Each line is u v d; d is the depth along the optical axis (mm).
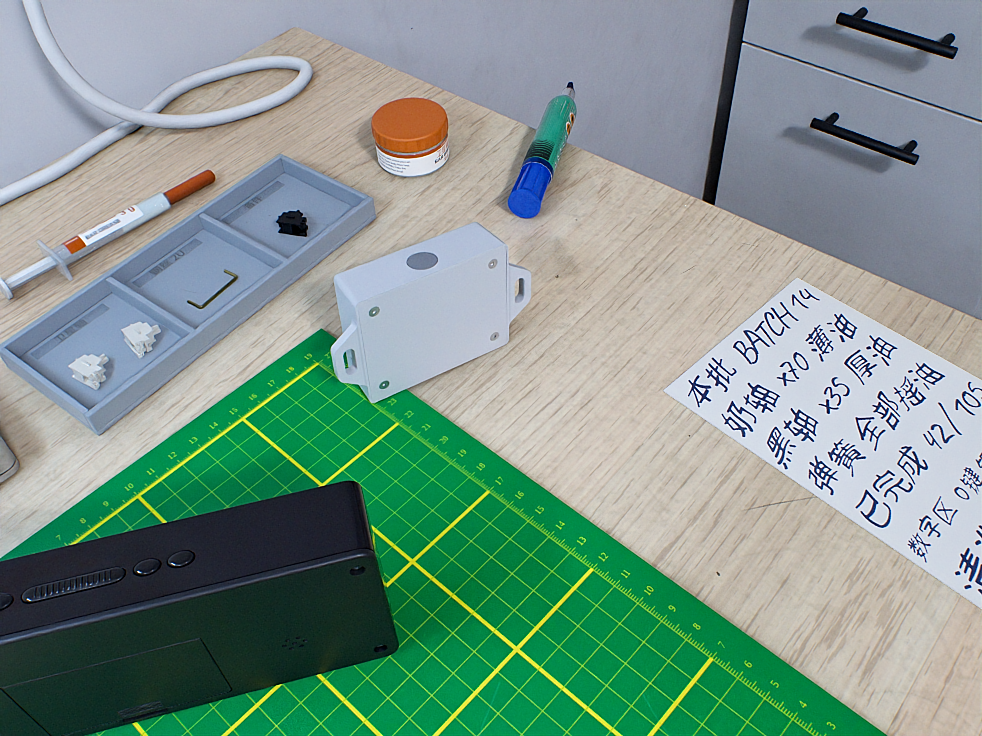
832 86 1097
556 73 900
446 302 372
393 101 495
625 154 1097
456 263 362
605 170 488
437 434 373
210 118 517
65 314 420
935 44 960
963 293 1153
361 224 462
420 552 338
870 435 367
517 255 447
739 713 295
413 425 376
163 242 447
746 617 319
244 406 387
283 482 360
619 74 998
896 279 1204
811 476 356
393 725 296
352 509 272
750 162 1240
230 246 455
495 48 806
